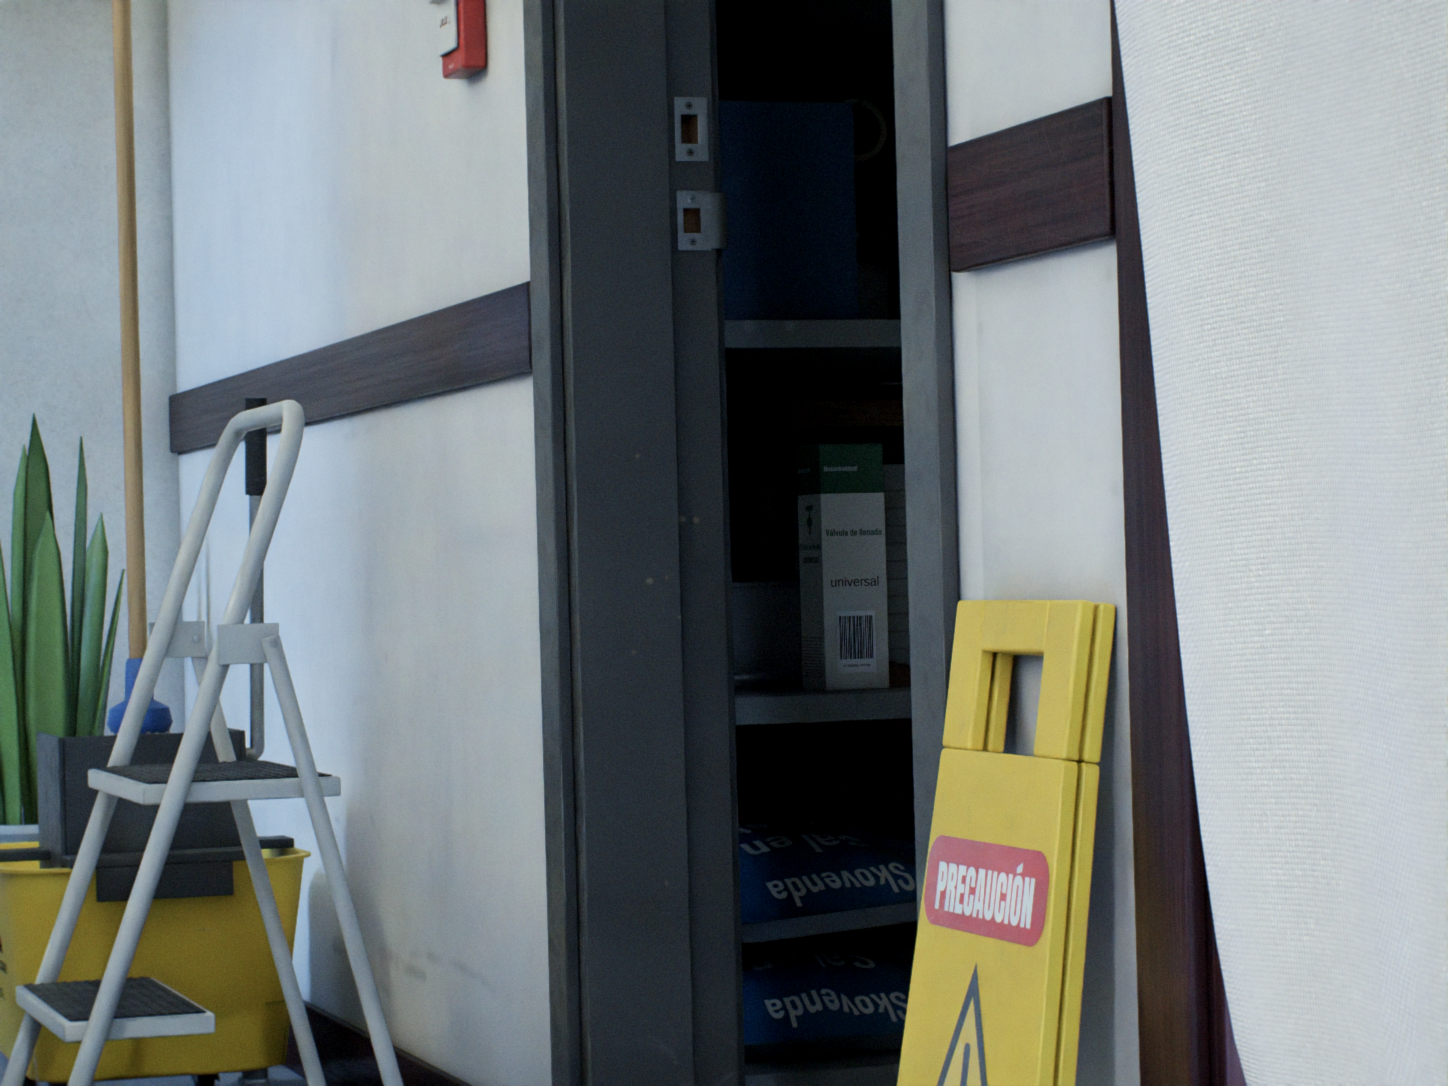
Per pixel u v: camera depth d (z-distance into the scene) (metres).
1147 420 2.249
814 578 4.001
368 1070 4.412
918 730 2.632
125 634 5.622
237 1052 4.305
